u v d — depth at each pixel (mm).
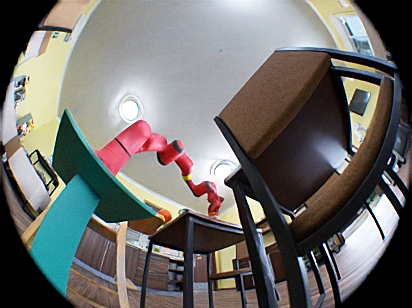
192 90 2055
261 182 185
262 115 253
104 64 1567
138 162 2738
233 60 1805
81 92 1729
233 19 1373
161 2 1065
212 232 671
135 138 455
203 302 652
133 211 257
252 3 1110
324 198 101
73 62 1253
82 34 919
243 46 1663
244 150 259
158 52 1658
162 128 2369
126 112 2051
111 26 1127
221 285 1810
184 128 2395
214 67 1868
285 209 573
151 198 3099
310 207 114
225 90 2076
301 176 471
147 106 2134
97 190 223
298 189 521
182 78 1939
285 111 205
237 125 314
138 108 2134
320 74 155
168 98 2097
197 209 3704
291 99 199
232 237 749
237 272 530
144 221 582
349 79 1468
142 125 476
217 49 1702
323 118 330
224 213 3806
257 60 1788
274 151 390
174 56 1729
